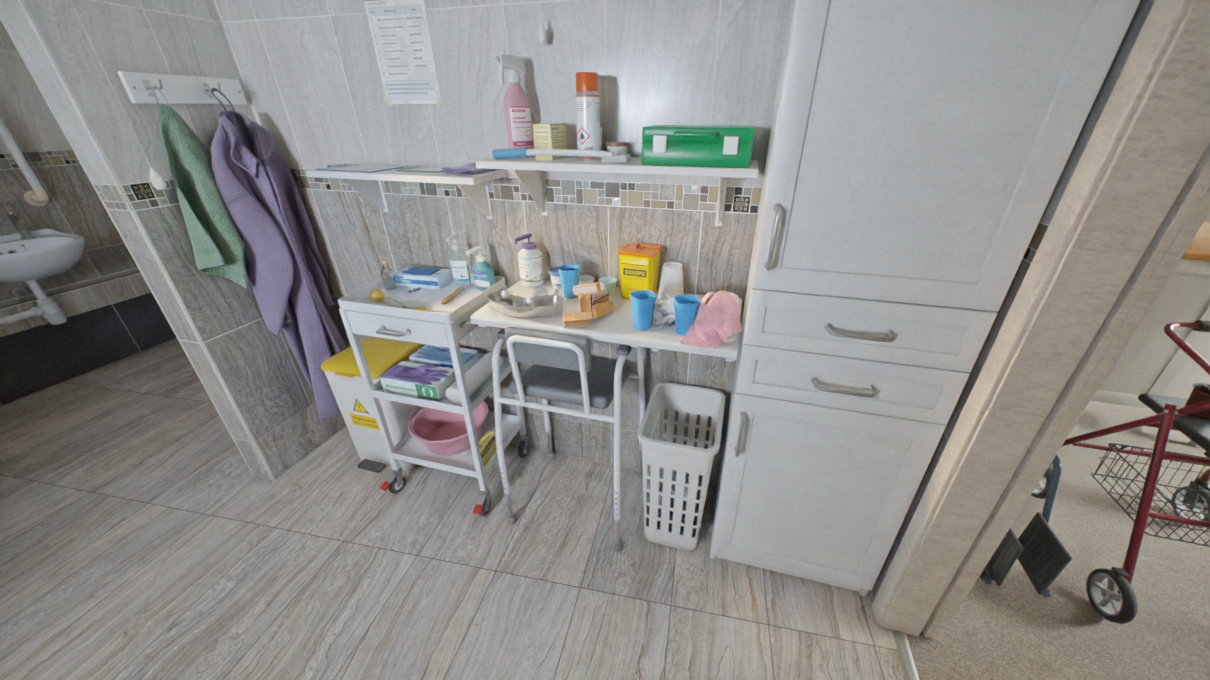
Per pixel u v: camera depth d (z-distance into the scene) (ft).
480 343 5.903
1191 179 2.249
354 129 4.942
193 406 7.531
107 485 5.943
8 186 7.318
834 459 3.859
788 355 3.501
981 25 2.350
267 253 5.137
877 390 3.455
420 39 4.288
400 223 5.360
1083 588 4.664
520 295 4.672
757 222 3.904
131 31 4.113
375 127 4.860
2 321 7.134
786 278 3.225
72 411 7.406
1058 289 2.598
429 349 5.740
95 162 4.098
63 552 5.044
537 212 4.797
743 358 3.622
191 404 7.582
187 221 4.601
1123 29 2.202
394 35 4.338
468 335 5.895
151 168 4.198
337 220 5.605
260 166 4.879
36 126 7.521
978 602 4.529
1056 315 2.662
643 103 4.013
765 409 3.790
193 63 4.587
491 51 4.165
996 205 2.695
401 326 4.497
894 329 3.204
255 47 4.813
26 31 3.613
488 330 5.760
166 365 8.744
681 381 5.298
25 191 7.495
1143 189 2.290
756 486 4.243
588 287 4.321
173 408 7.480
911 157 2.700
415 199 5.145
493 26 4.060
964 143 2.599
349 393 5.636
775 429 3.883
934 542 3.674
